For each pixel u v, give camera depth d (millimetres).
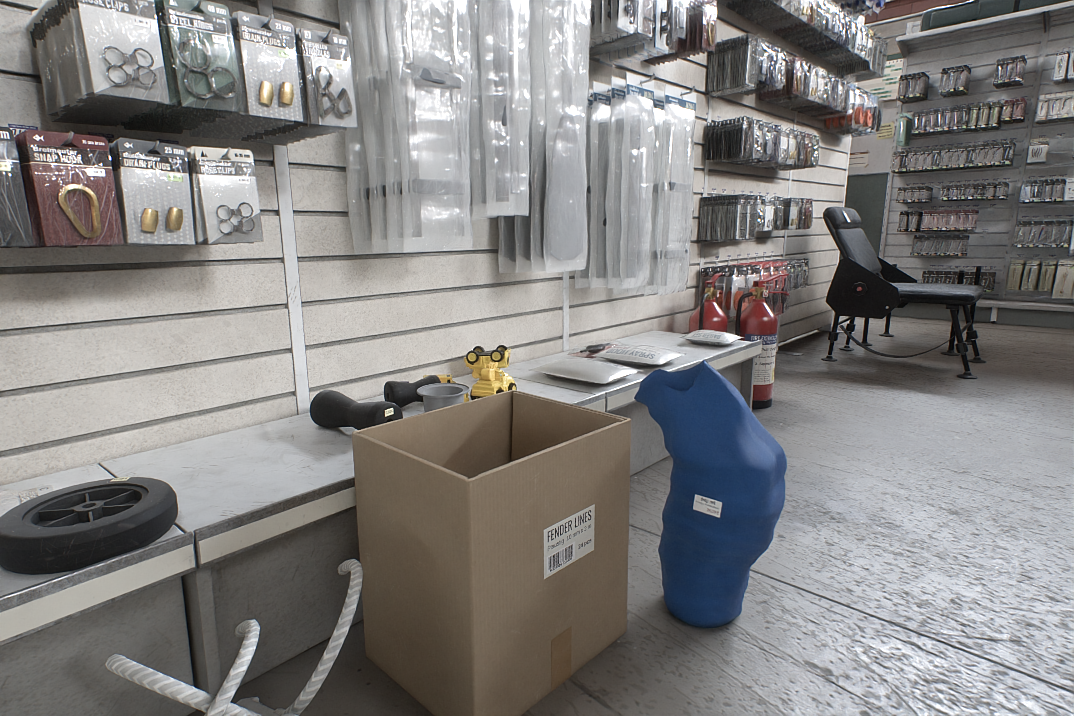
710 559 1085
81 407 1131
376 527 983
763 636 1120
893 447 2057
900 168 4790
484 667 869
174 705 936
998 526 1528
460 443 1160
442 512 849
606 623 1079
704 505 1044
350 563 817
